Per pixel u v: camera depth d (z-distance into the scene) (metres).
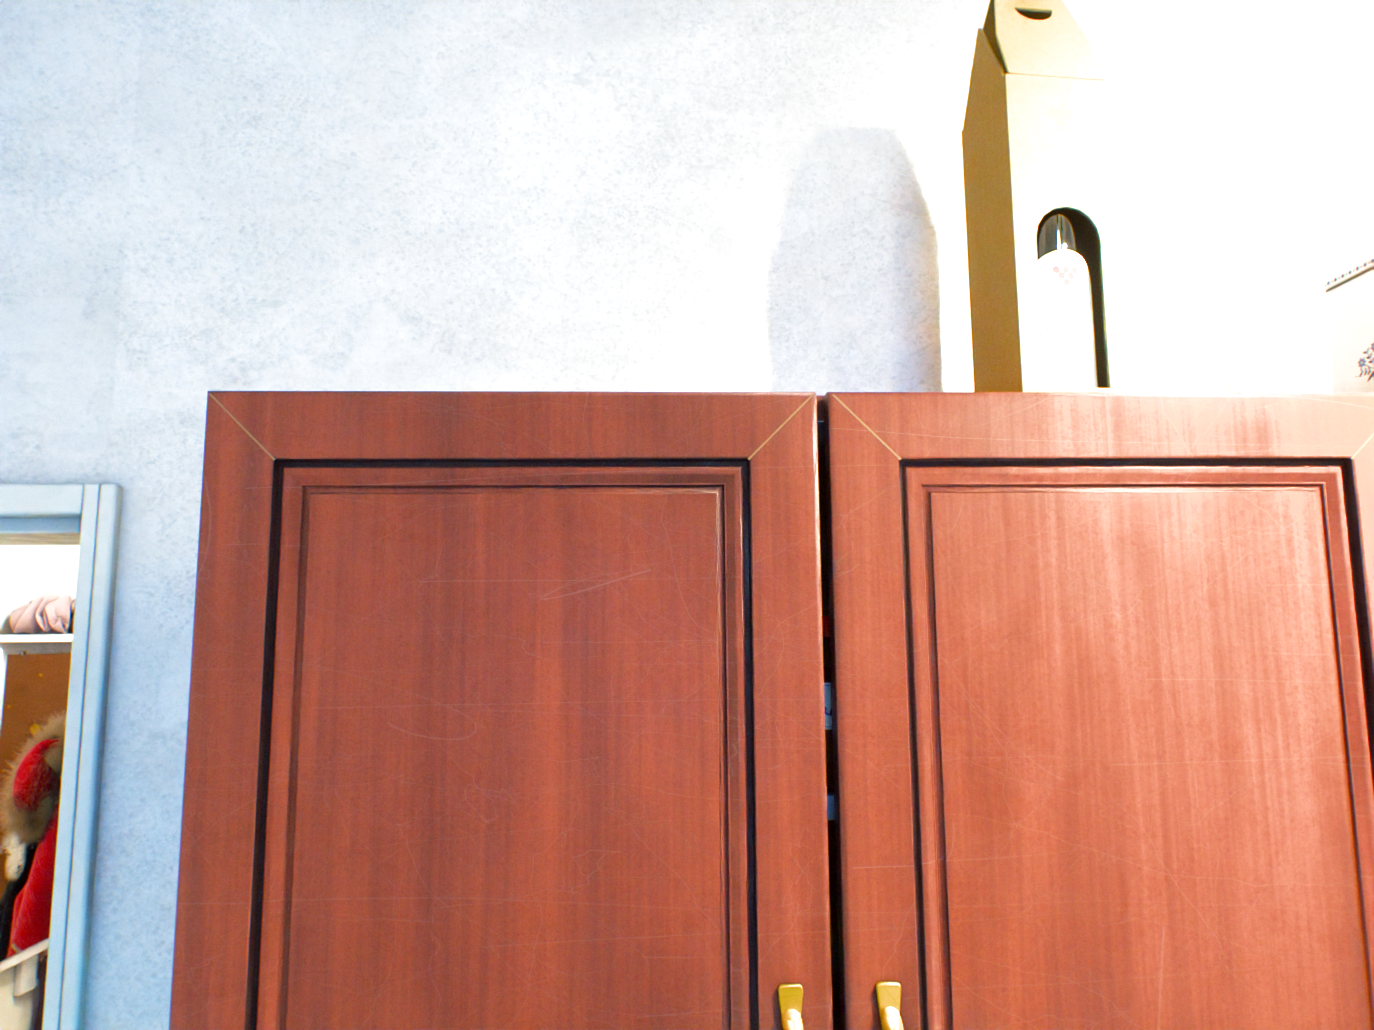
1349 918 0.577
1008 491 0.607
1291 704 0.593
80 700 0.855
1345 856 0.582
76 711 0.853
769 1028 0.551
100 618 0.865
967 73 0.982
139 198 0.931
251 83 0.951
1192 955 0.571
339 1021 0.548
